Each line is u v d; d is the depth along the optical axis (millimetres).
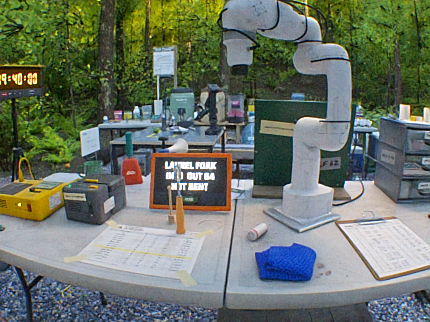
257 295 505
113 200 855
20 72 1789
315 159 779
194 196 891
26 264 572
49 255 599
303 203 784
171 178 906
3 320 1055
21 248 606
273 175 1086
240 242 707
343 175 1037
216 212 897
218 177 898
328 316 930
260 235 722
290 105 959
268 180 1099
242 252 658
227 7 612
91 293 1497
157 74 4091
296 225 765
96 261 598
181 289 523
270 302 505
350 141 974
